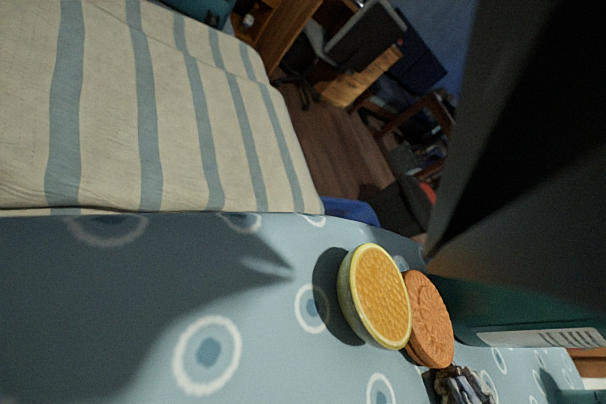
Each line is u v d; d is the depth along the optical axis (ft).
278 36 5.978
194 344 0.203
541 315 0.376
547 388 0.678
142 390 0.172
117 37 1.664
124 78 1.551
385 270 0.341
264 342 0.241
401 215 5.215
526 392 0.579
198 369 0.197
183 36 2.285
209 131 1.801
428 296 0.401
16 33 1.276
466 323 0.446
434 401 0.360
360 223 0.468
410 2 7.642
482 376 0.484
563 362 0.905
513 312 0.398
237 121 2.053
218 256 0.251
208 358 0.205
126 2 2.017
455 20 8.811
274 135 2.285
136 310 0.189
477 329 0.436
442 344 0.371
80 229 0.194
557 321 0.367
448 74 11.563
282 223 0.336
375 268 0.330
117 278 0.191
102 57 1.521
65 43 1.413
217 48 2.549
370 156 8.260
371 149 8.621
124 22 1.766
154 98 1.626
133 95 1.535
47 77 1.262
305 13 5.280
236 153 1.874
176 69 1.878
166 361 0.187
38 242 0.175
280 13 5.940
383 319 0.291
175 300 0.209
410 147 8.612
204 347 0.206
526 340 0.408
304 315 0.285
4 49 1.205
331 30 7.199
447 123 7.614
